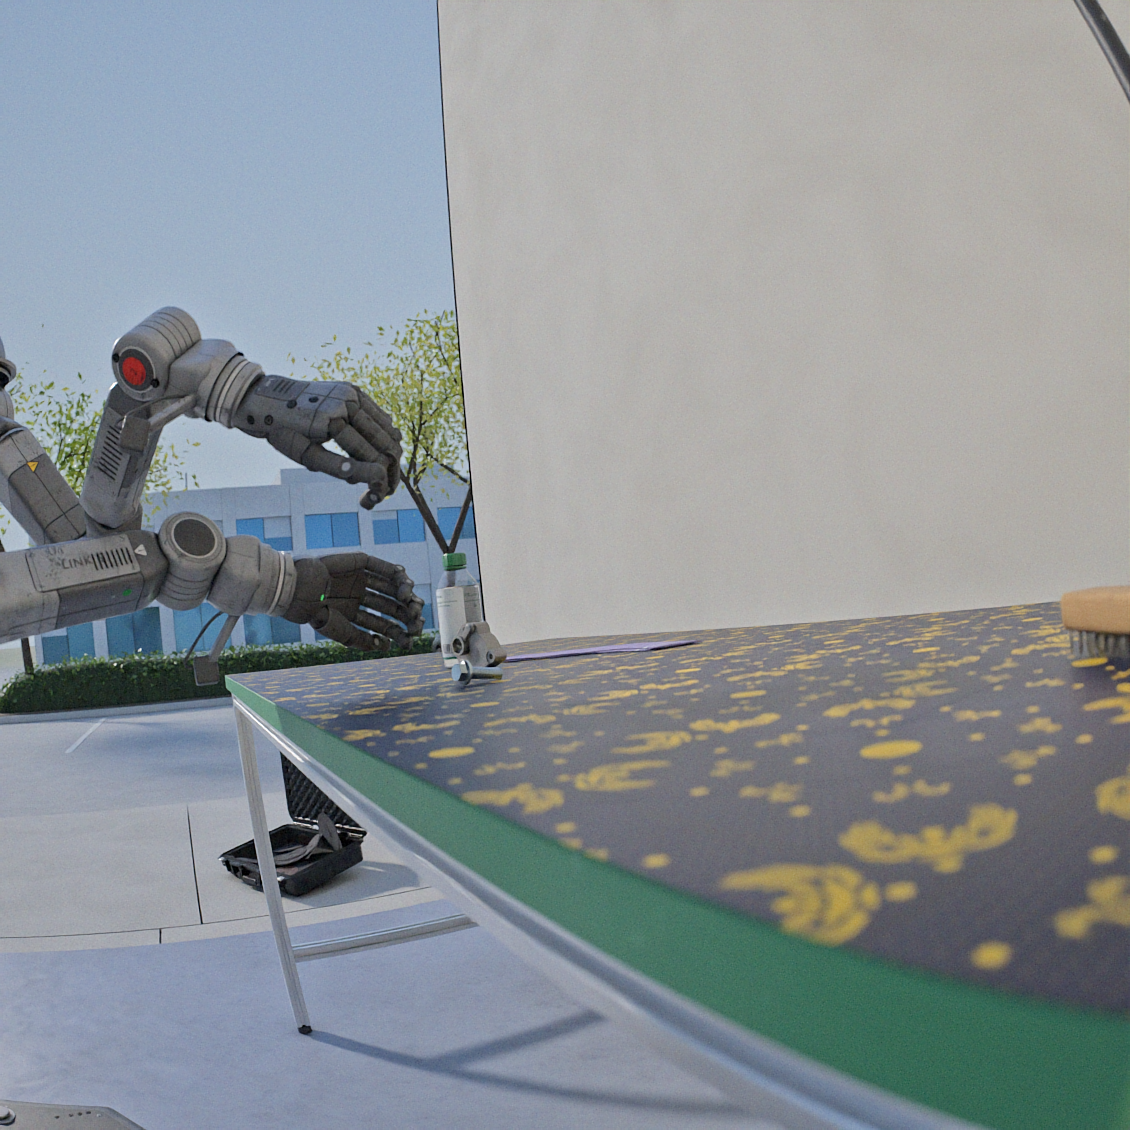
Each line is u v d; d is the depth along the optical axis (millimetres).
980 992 85
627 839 192
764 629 1124
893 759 229
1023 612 698
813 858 155
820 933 117
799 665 559
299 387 610
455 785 283
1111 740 184
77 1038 1299
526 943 249
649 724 381
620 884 171
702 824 196
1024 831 138
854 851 154
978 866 127
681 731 348
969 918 107
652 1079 1230
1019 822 144
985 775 187
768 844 171
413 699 652
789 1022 120
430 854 359
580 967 218
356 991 1715
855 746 258
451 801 272
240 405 600
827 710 344
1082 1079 66
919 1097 91
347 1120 1128
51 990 1525
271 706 761
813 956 116
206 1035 1425
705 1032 168
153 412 628
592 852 185
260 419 595
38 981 1563
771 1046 139
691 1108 1110
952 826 154
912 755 228
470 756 345
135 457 653
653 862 171
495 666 967
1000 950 93
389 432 635
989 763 198
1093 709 228
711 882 152
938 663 438
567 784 267
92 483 678
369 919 2242
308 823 2957
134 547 590
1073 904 98
